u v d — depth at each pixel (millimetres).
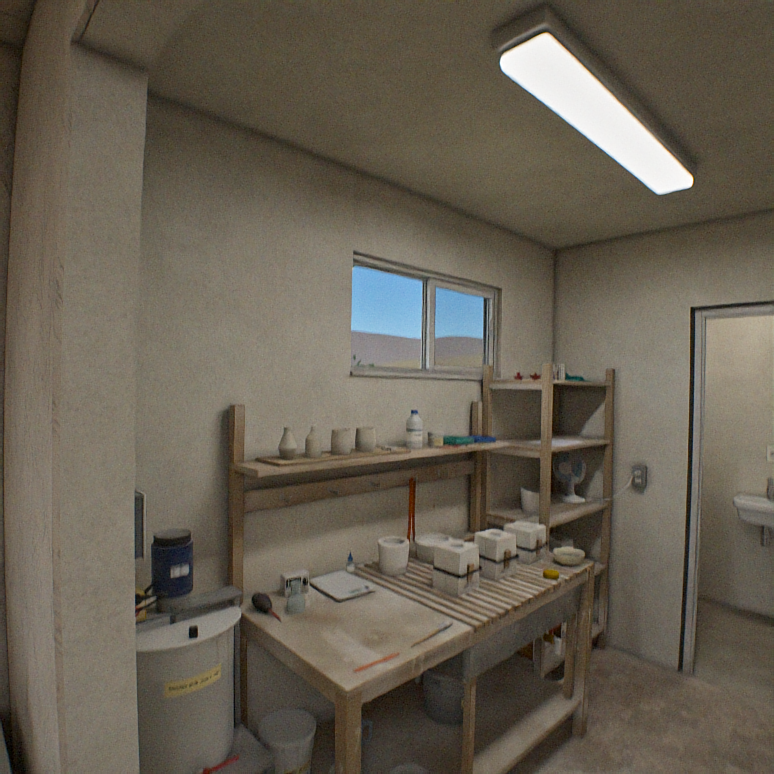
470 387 2691
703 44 1256
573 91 1349
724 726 2215
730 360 3571
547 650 2686
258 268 1828
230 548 1721
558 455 3258
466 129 1766
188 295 1653
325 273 2033
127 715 794
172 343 1619
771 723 2218
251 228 1805
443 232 2527
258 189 1821
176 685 1240
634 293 2914
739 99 1494
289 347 1923
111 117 770
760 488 3417
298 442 1956
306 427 1980
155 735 1226
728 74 1374
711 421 3658
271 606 1667
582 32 1242
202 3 1162
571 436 3115
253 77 1470
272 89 1534
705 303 2635
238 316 1777
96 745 760
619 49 1300
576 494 3162
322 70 1435
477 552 1921
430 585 1944
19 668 1093
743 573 3476
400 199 2317
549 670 2511
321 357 2026
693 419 2748
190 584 1383
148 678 1224
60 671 728
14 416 1107
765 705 2357
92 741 757
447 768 1762
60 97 760
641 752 2066
